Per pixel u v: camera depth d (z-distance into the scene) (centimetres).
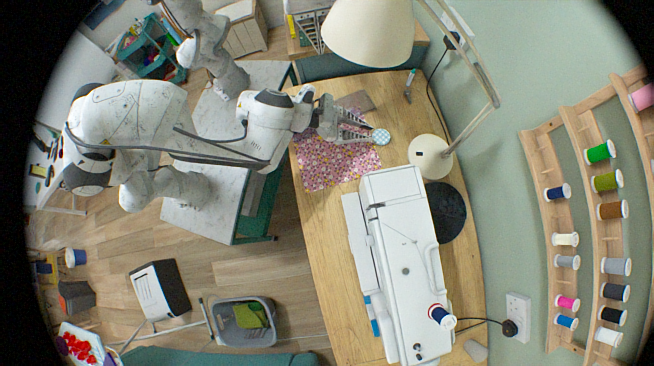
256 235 112.5
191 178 67.5
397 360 33.2
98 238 129.0
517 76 31.7
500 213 50.9
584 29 11.7
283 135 40.8
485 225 59.2
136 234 131.5
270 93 35.8
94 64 53.9
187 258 130.8
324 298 59.4
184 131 24.9
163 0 23.5
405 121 66.2
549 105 26.6
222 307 115.5
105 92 13.7
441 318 27.6
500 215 51.0
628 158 12.9
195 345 122.1
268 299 125.1
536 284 38.0
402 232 33.6
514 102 35.6
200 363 95.9
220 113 82.4
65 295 75.9
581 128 19.0
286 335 126.2
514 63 30.8
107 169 20.1
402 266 33.0
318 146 64.6
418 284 32.7
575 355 21.7
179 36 110.5
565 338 23.6
